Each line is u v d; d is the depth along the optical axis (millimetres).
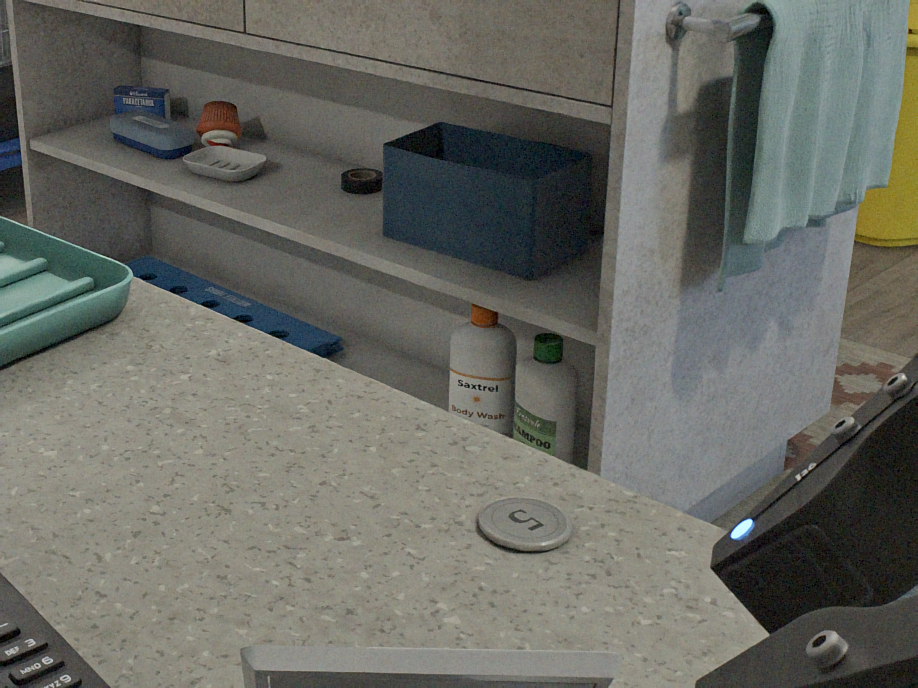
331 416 458
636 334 1610
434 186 1821
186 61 2464
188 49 2451
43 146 2427
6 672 317
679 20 1478
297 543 393
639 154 1514
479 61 1615
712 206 1641
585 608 357
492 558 379
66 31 2447
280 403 468
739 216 1603
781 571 237
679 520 389
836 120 1586
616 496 402
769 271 1775
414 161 1831
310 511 407
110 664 351
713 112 1587
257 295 2485
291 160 2241
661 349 1655
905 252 2716
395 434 444
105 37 2503
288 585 375
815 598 236
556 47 1526
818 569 234
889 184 2690
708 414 1774
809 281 1853
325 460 433
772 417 1892
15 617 335
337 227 1960
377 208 2016
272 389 478
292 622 360
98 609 372
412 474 421
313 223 1981
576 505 400
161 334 525
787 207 1586
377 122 2140
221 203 2084
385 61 1736
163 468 436
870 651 181
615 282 1552
